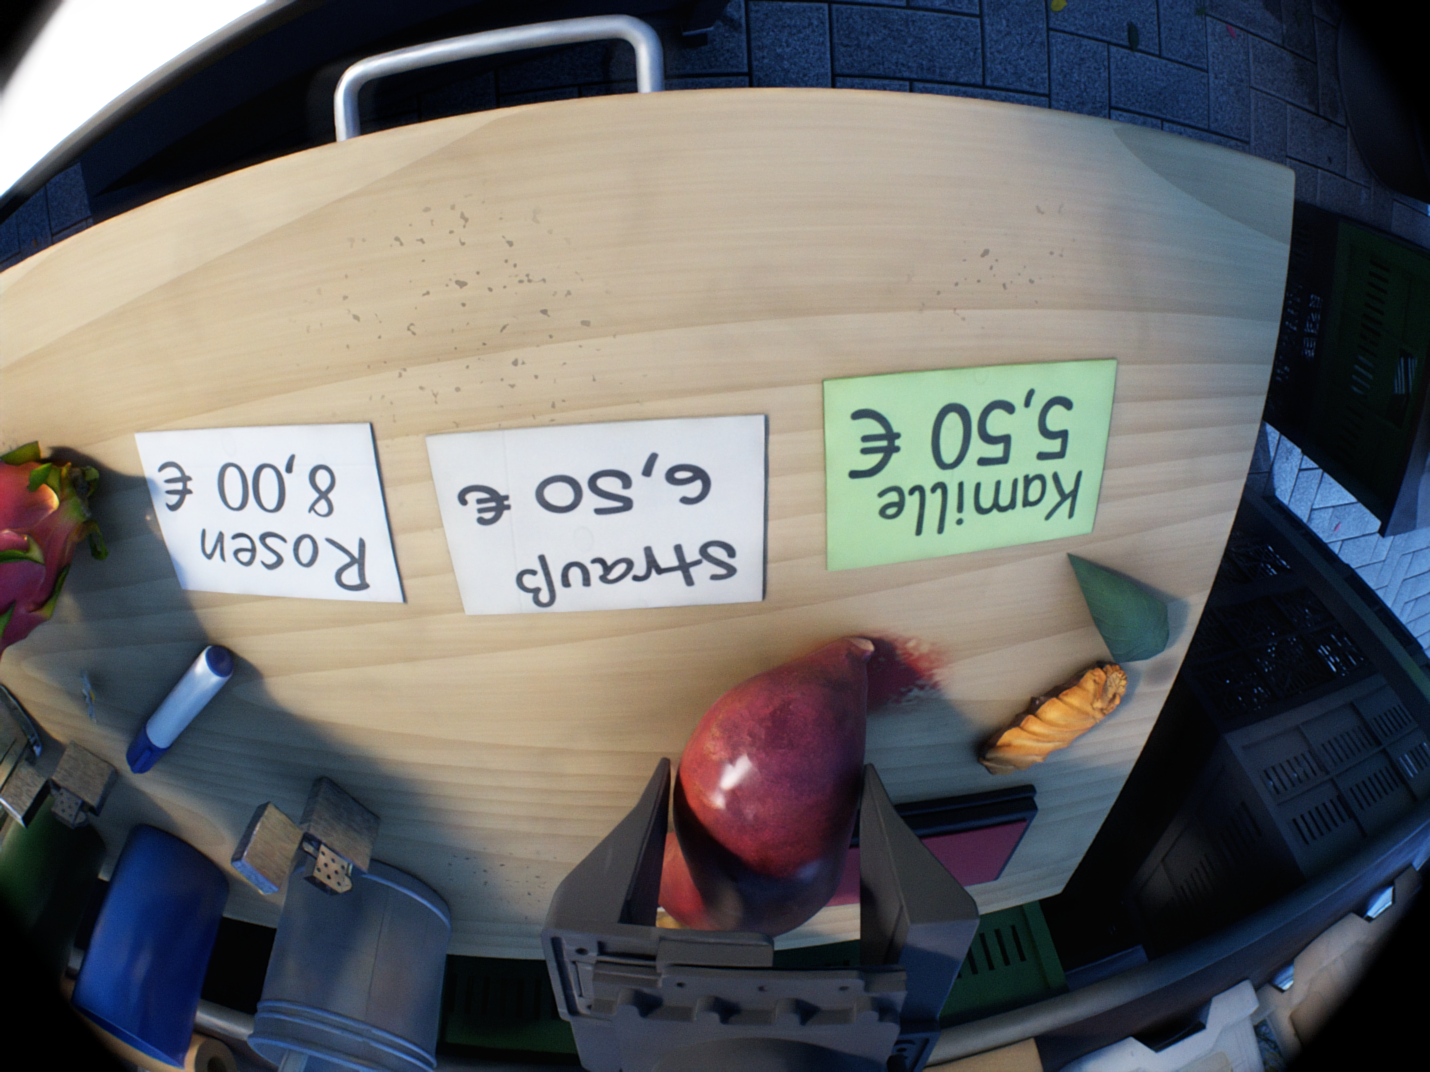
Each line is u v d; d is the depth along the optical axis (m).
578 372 0.218
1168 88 0.849
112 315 0.190
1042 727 0.293
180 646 0.263
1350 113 0.810
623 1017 0.154
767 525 0.249
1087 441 0.239
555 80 0.842
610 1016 0.155
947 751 0.317
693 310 0.211
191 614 0.254
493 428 0.225
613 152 0.187
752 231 0.201
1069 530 0.258
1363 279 0.709
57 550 0.198
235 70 0.518
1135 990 0.463
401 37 0.564
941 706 0.300
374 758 0.298
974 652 0.286
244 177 0.176
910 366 0.224
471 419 0.223
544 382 0.219
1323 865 0.535
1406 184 0.782
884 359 0.222
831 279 0.209
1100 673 0.287
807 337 0.217
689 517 0.244
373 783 0.307
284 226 0.186
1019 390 0.228
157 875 0.309
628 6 0.623
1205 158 0.188
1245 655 0.872
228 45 0.208
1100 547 0.265
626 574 0.253
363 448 0.223
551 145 0.184
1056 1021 0.459
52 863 0.291
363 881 0.325
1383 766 0.625
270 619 0.257
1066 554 0.265
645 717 0.290
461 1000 0.556
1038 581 0.270
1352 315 0.749
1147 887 0.889
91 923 0.527
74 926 0.286
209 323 0.197
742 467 0.236
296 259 0.192
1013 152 0.190
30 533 0.181
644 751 0.301
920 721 0.304
